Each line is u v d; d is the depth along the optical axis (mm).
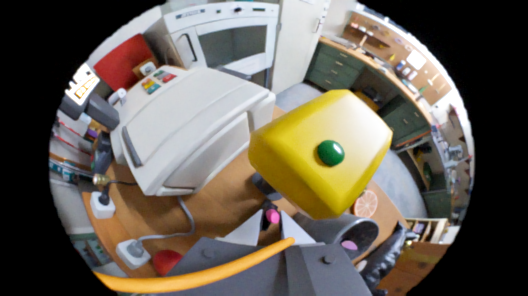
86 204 77
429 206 885
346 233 96
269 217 111
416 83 442
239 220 188
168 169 90
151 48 264
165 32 124
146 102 110
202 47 536
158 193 99
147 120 101
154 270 115
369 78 1081
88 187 394
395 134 1105
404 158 1280
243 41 591
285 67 937
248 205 196
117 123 169
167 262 106
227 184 204
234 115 107
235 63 545
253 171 211
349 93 64
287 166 51
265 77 918
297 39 590
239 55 785
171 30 124
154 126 99
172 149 92
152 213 180
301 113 57
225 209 193
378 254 129
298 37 565
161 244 162
